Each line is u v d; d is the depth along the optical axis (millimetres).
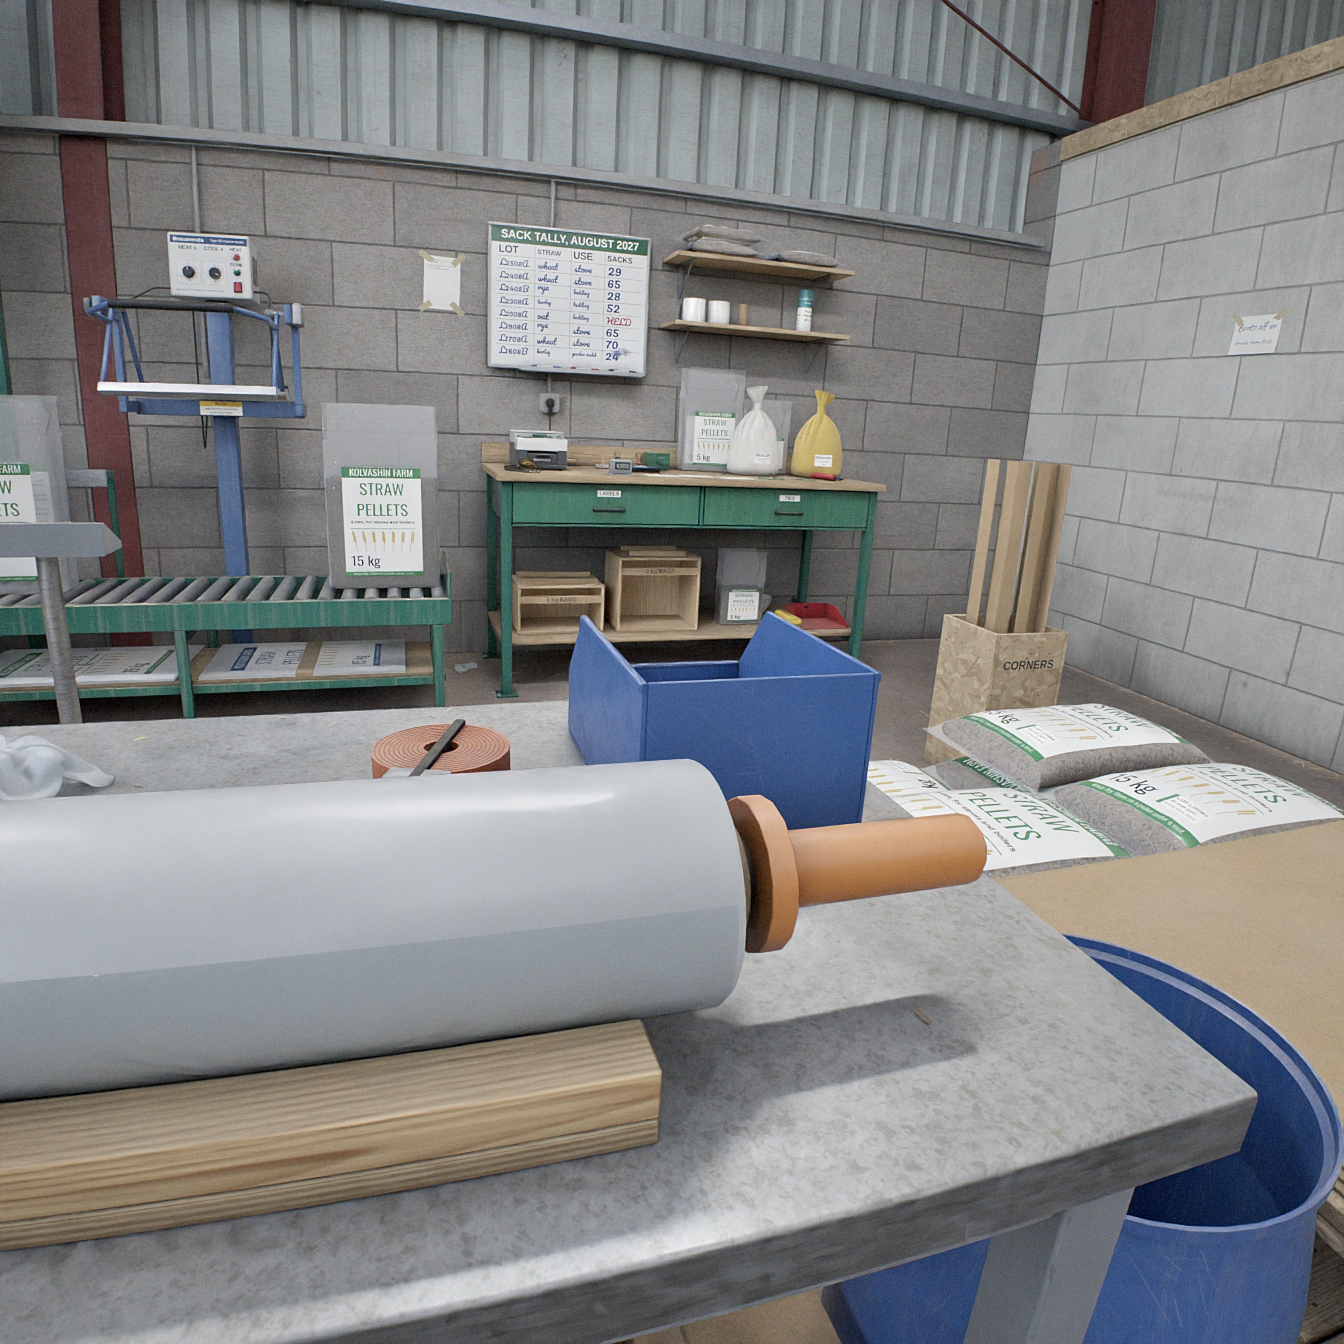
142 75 3229
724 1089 330
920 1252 294
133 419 3309
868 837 376
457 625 3935
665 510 3379
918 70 4104
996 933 444
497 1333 246
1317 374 2997
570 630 3552
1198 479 3523
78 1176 240
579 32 3561
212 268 2935
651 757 486
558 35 3597
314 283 3364
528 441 3321
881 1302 681
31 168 2964
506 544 3234
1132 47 4080
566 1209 274
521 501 3204
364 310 3447
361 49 3415
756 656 692
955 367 4300
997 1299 395
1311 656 3079
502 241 3482
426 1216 267
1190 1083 339
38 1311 224
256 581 3259
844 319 4057
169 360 3288
